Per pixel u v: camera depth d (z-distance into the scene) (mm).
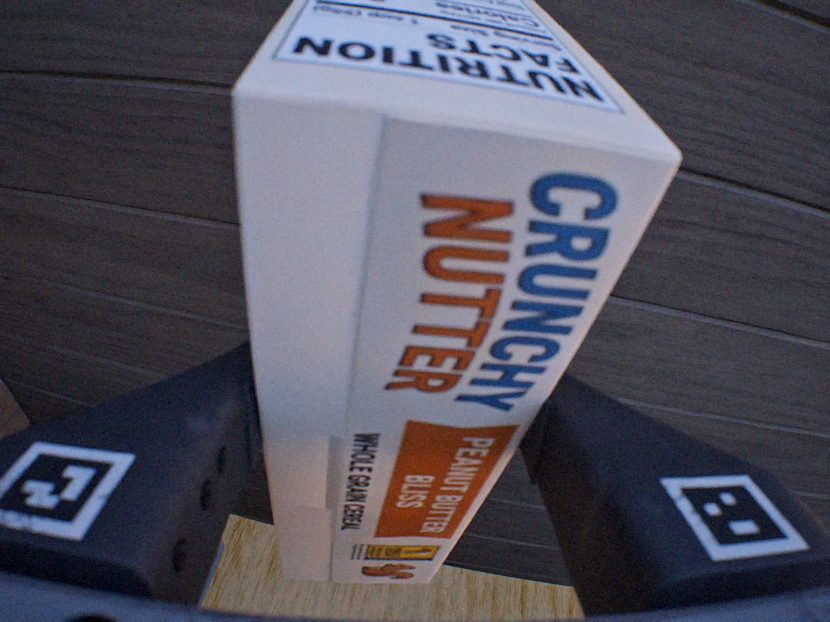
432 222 74
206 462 81
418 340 93
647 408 691
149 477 70
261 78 62
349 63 70
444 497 142
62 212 619
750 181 452
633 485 78
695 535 67
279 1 416
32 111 521
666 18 374
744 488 77
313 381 101
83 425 79
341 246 78
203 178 554
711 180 464
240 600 588
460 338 93
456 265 81
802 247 486
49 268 698
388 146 65
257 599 593
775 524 68
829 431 667
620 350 626
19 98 510
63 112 517
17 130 541
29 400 998
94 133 532
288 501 142
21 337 844
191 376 102
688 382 645
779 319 552
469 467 129
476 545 1067
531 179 70
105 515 61
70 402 960
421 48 81
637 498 75
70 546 55
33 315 785
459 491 140
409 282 83
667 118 430
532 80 78
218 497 87
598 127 68
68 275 700
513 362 99
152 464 72
